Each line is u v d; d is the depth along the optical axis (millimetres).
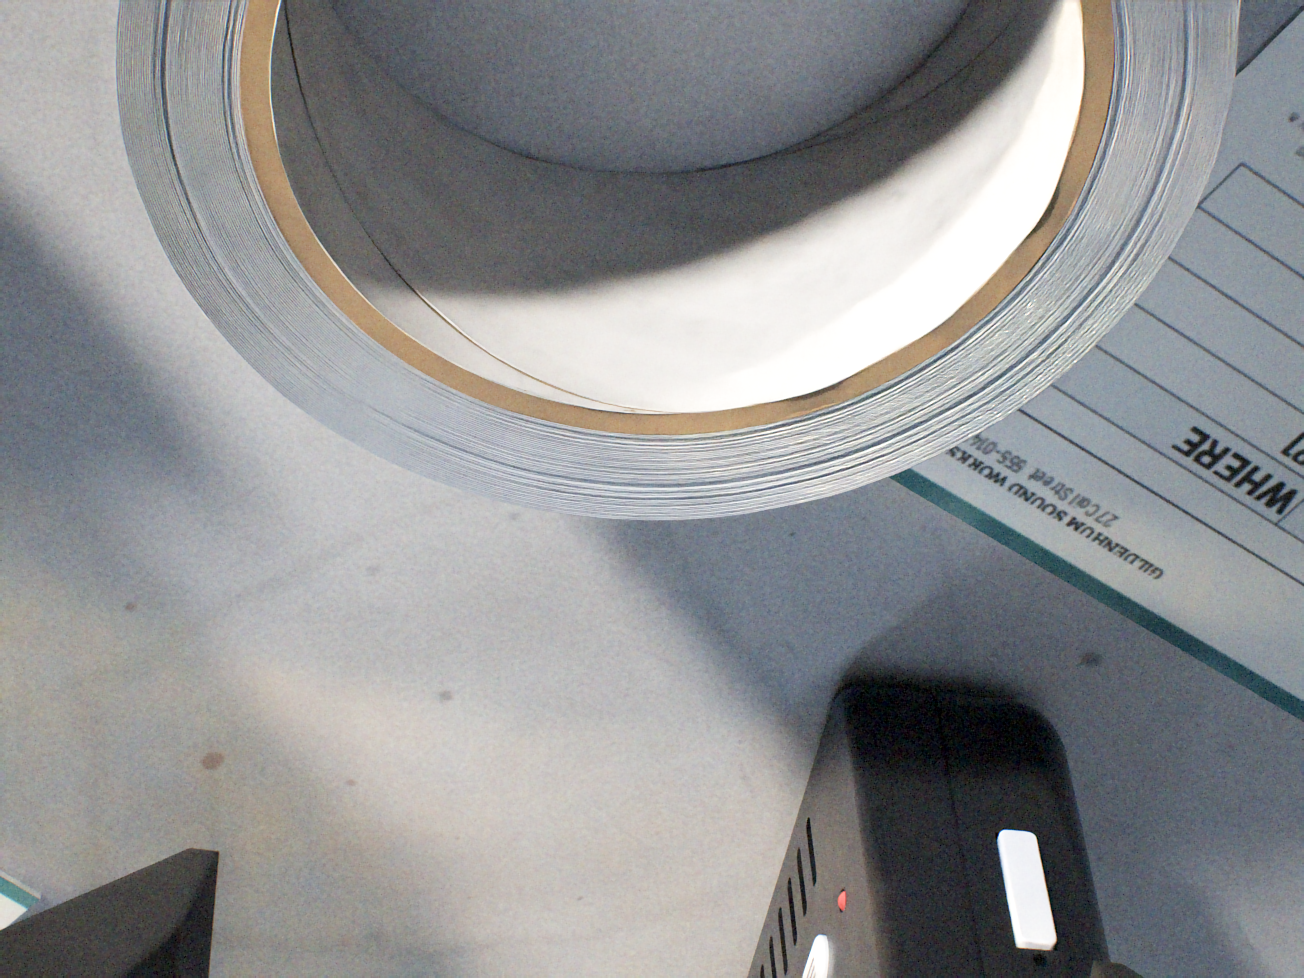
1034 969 385
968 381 337
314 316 327
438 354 331
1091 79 313
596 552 409
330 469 398
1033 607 419
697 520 407
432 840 442
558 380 338
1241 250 382
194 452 396
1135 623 422
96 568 407
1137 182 321
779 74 364
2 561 406
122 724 425
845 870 407
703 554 411
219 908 449
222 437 394
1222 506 408
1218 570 415
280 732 427
